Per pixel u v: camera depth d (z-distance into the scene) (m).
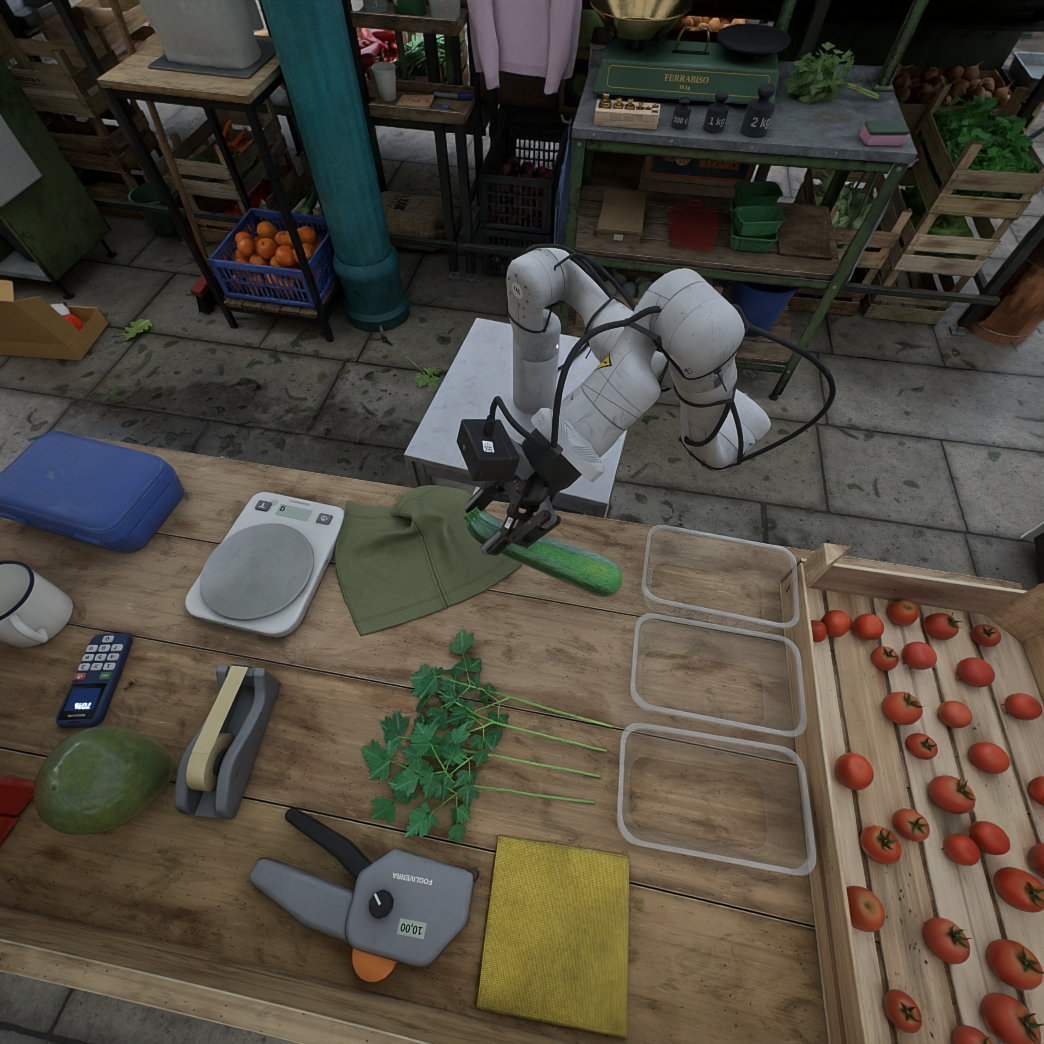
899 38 1.556
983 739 0.656
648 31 1.463
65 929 0.522
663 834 0.604
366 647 0.719
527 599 0.756
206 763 0.579
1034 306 2.189
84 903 0.573
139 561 0.788
